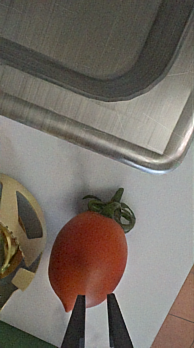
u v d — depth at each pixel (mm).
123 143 260
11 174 271
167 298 296
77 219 243
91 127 257
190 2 253
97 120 256
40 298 298
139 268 289
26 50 402
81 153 265
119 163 267
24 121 257
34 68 271
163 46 292
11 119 259
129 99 253
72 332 164
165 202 274
